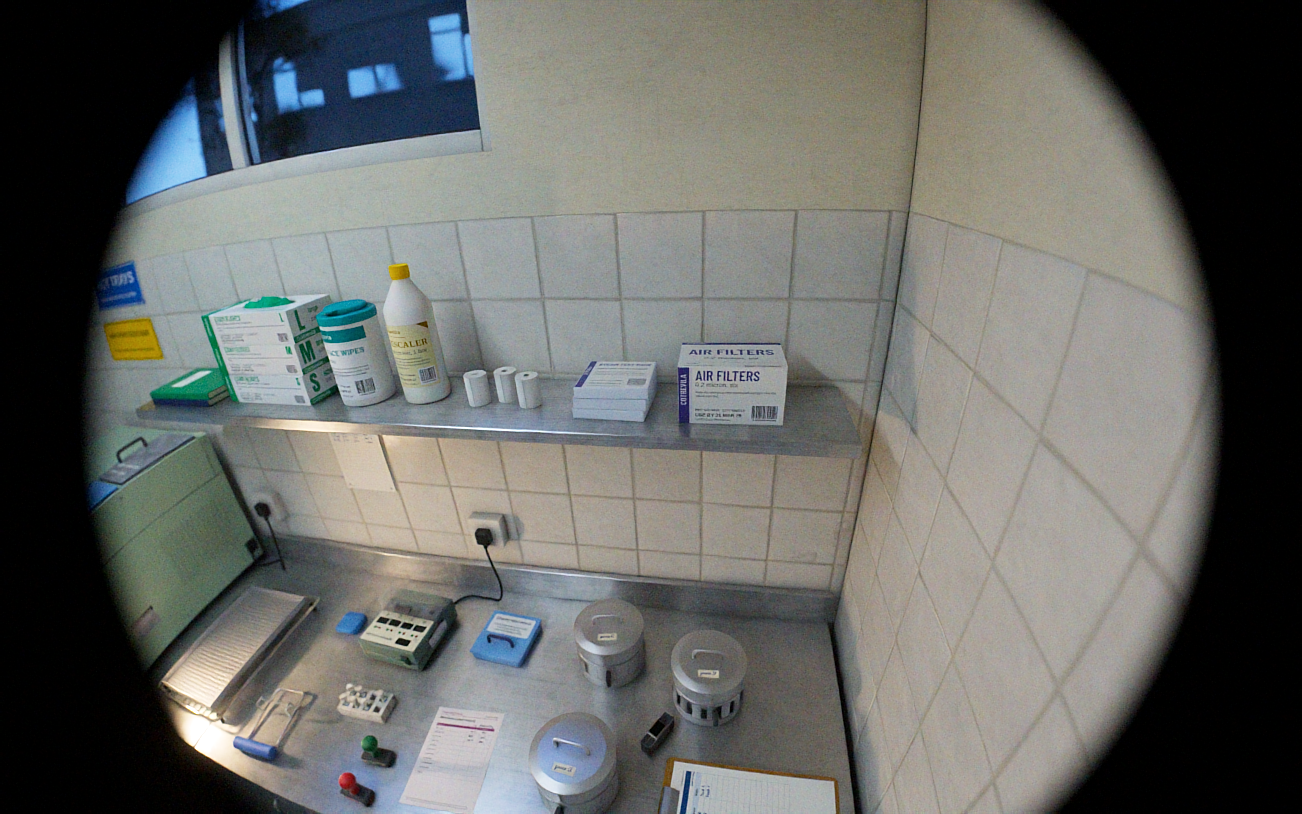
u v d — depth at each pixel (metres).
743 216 0.817
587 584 1.239
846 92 0.709
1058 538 0.376
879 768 0.754
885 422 0.879
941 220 0.643
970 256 0.555
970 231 0.555
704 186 0.806
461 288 0.954
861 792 0.830
